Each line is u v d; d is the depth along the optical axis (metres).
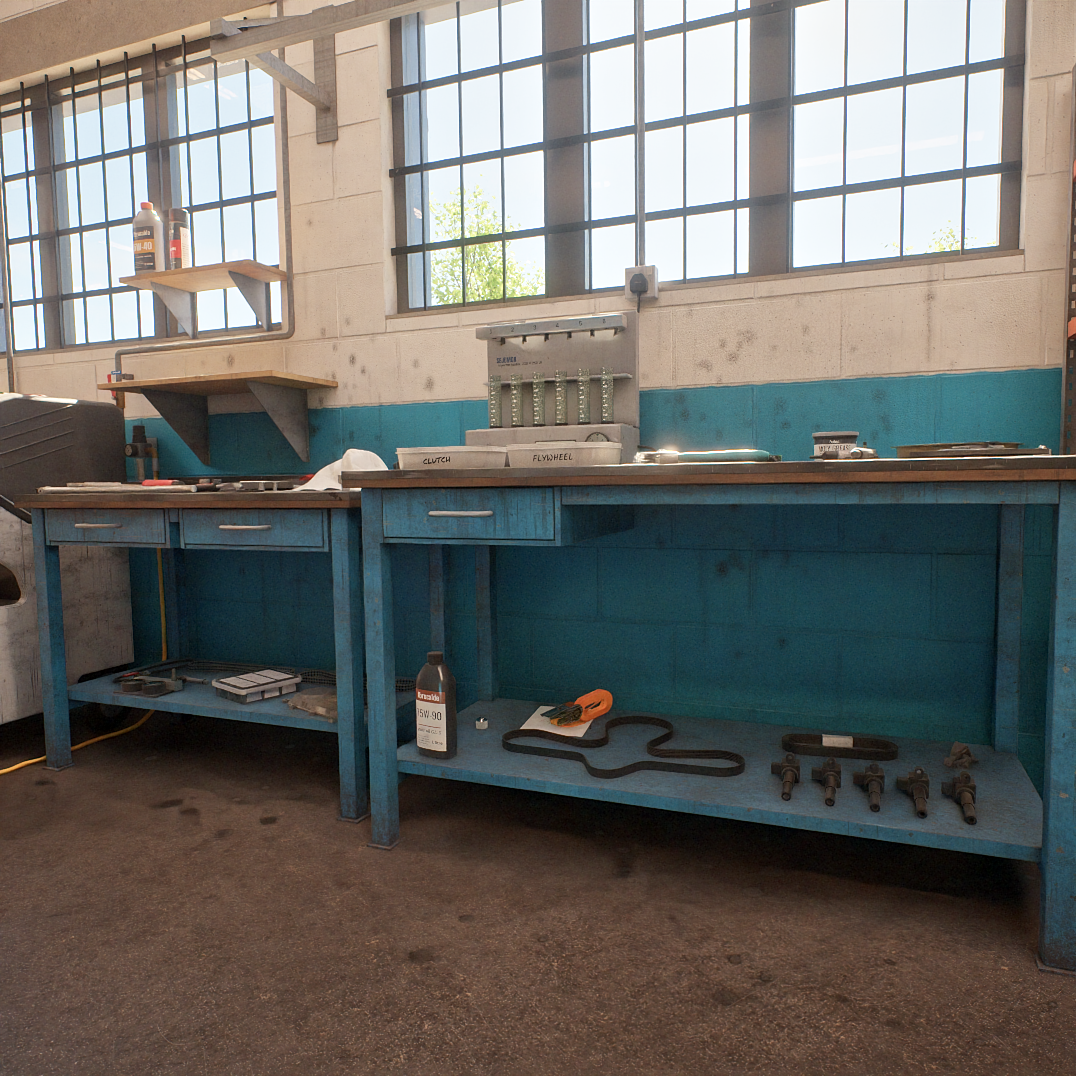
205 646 2.994
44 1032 1.285
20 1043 1.260
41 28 3.062
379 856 1.871
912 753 1.934
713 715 2.300
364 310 2.630
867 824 1.550
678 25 2.232
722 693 2.286
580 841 1.933
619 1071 1.183
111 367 3.065
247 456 2.854
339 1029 1.282
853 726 2.161
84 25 2.980
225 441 2.886
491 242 2.490
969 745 1.985
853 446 1.956
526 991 1.370
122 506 2.240
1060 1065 1.182
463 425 2.531
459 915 1.612
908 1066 1.184
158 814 2.127
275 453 2.808
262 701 2.330
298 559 2.805
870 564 2.114
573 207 2.419
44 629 2.439
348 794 2.062
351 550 2.021
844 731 2.107
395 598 2.668
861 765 1.859
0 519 2.495
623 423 2.218
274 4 2.672
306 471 2.764
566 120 2.407
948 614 2.055
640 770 1.848
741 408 2.208
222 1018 1.312
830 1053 1.213
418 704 1.960
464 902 1.662
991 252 1.959
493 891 1.704
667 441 2.291
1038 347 1.939
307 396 2.739
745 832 1.969
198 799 2.224
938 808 1.615
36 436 2.589
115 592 2.885
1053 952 1.401
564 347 2.266
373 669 1.885
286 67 2.409
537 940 1.521
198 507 2.139
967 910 1.604
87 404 2.760
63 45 3.026
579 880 1.746
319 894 1.702
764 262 2.227
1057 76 1.887
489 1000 1.348
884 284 2.053
